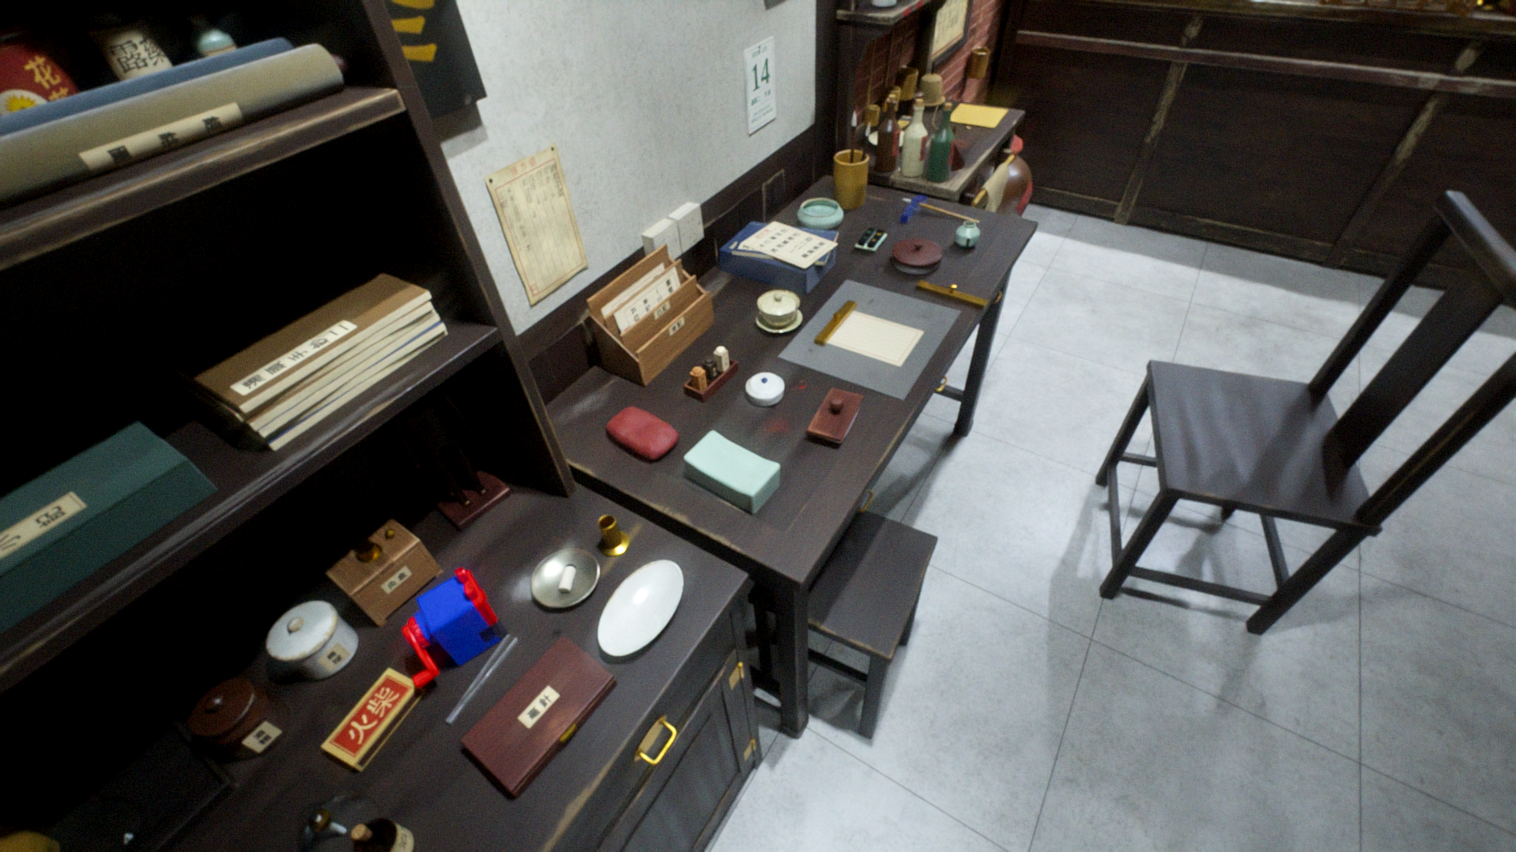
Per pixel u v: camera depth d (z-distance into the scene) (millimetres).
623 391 1346
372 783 795
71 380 686
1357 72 2471
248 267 786
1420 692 1615
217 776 804
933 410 2397
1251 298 2788
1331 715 1586
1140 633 1756
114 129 509
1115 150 3096
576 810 764
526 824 756
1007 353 2607
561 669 857
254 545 911
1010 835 1441
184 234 723
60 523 579
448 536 1055
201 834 764
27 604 566
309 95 614
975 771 1536
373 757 817
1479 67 2318
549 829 751
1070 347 2615
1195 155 2937
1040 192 3385
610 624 915
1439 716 1573
